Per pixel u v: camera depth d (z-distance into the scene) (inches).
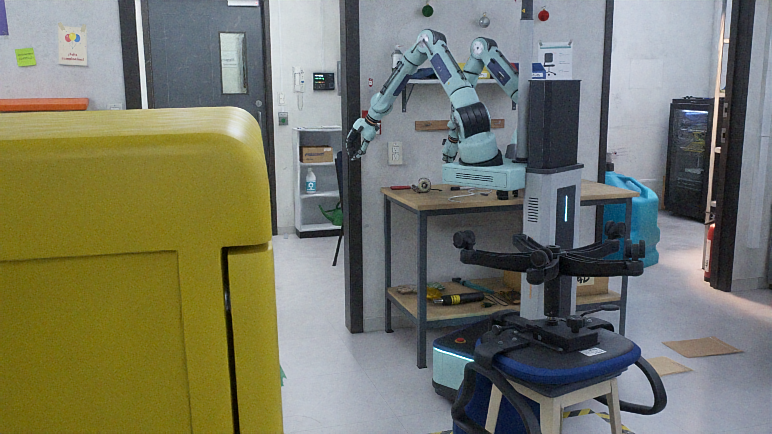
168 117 45.78
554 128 108.11
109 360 33.79
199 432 34.59
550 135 107.55
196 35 240.85
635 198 203.81
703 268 208.02
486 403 97.20
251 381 34.60
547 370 81.89
